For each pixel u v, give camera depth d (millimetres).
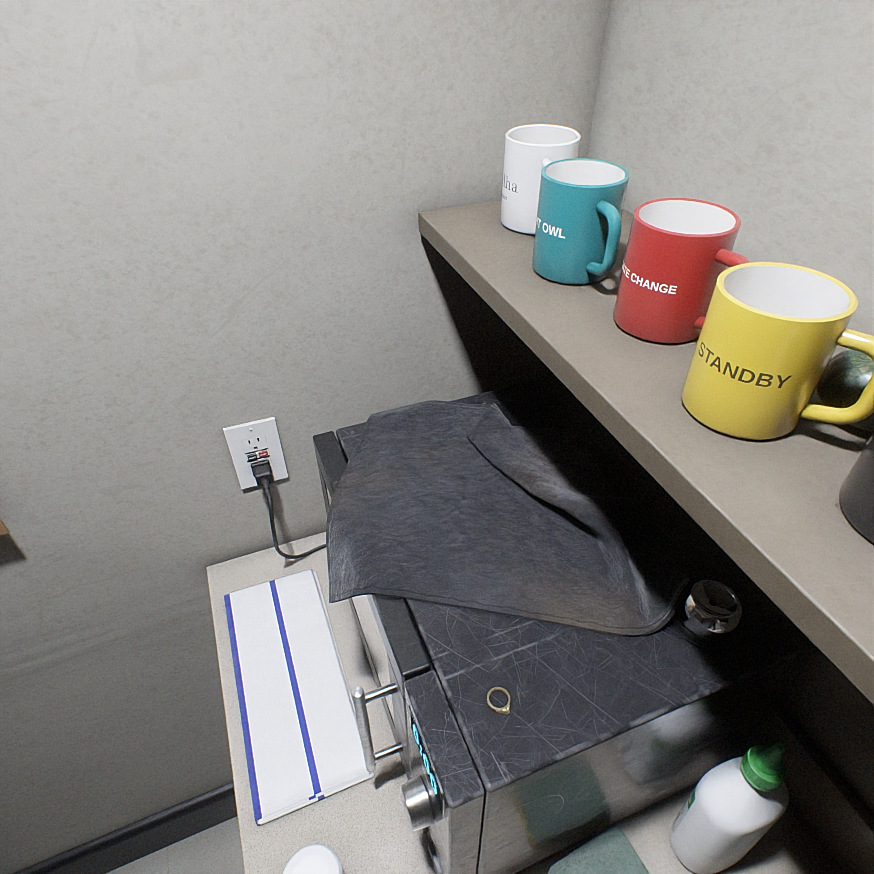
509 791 500
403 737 666
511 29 684
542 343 542
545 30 698
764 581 362
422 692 544
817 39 502
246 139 651
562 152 648
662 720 539
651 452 432
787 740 713
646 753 582
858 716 630
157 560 957
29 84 563
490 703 531
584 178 615
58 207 626
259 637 887
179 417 820
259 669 851
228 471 904
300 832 710
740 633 578
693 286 489
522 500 712
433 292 849
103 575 935
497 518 691
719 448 425
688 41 619
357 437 805
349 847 699
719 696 559
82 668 1040
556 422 828
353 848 698
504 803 514
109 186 631
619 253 667
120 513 878
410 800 578
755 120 569
